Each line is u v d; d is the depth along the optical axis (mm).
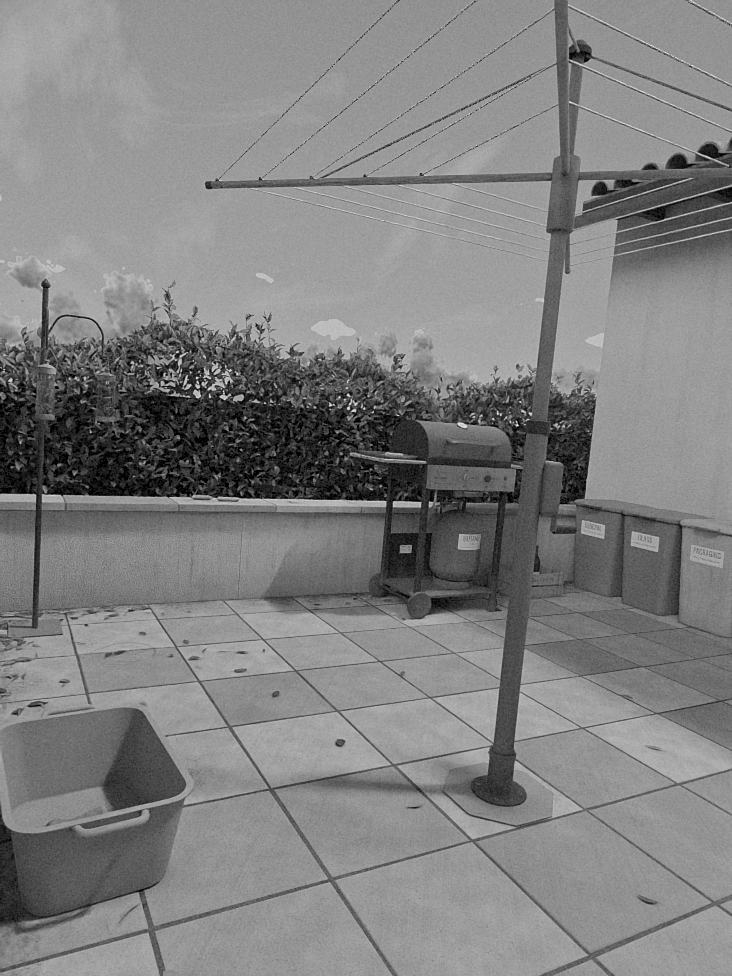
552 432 5334
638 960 1404
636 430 4985
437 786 2019
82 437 3696
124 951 1319
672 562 4186
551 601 4385
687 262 4643
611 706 2735
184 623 3337
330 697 2599
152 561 3580
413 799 1937
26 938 1327
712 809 2014
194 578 3698
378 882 1575
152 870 1486
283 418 4390
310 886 1547
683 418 4643
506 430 5054
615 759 2282
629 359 5056
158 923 1399
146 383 3796
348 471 4546
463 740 2329
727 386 4365
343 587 4141
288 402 4355
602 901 1573
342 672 2864
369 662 3012
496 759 1966
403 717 2472
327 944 1378
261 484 4251
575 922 1498
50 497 3420
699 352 4547
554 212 1810
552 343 1853
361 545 4162
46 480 3657
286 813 1822
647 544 4298
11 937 1330
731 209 4368
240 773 1999
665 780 2166
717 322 4436
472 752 2249
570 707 2692
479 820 1861
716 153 4189
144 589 3579
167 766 1645
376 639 3332
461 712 2559
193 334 4025
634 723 2585
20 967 1263
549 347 1851
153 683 2589
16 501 3216
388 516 4042
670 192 4203
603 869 1691
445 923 1462
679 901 1595
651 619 4138
